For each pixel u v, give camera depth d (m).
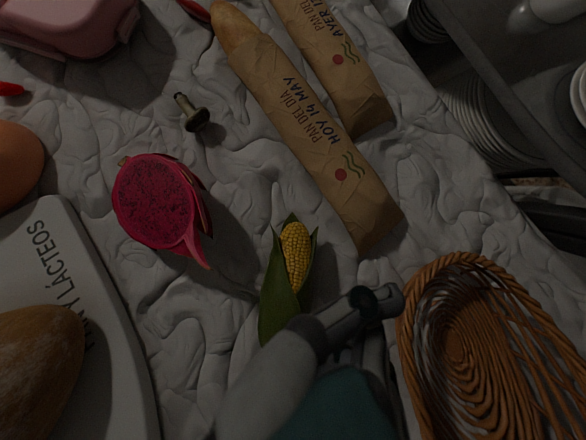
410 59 0.491
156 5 0.467
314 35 0.435
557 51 0.444
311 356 0.132
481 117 0.548
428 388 0.376
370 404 0.123
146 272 0.374
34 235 0.354
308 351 0.132
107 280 0.359
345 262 0.406
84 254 0.354
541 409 0.386
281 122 0.402
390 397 0.134
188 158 0.416
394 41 0.496
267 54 0.417
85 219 0.381
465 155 0.462
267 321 0.333
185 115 0.431
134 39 0.450
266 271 0.366
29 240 0.352
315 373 0.129
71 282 0.346
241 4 0.488
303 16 0.439
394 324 0.387
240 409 0.115
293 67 0.428
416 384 0.323
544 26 0.454
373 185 0.388
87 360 0.334
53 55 0.395
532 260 0.436
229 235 0.398
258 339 0.337
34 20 0.356
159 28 0.458
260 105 0.420
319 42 0.433
